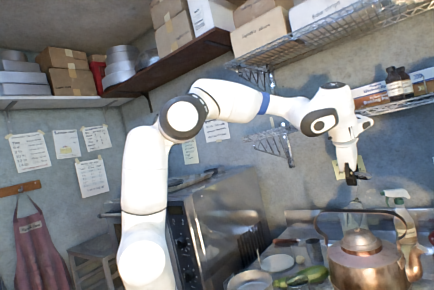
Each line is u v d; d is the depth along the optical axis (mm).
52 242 1786
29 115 1811
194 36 1353
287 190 1479
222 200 1209
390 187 1170
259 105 717
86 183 1988
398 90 850
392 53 1092
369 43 1136
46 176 1827
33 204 1695
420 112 1066
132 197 589
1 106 1618
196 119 582
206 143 1796
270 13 1070
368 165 1210
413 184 1116
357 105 1132
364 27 1138
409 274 690
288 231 1405
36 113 1847
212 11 1264
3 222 1605
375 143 1180
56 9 1489
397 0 908
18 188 1683
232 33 1185
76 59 1875
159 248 541
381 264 682
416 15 1028
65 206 1887
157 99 2036
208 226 1107
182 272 1103
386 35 1095
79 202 1965
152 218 654
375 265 683
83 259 1918
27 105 1718
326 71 1259
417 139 1085
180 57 1485
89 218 2001
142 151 597
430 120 1050
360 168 1230
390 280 669
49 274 1693
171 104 572
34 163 1782
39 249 1698
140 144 600
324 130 731
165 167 634
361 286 687
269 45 1092
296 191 1447
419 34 1031
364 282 683
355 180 851
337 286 750
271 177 1529
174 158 2020
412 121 1086
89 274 1846
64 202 1886
